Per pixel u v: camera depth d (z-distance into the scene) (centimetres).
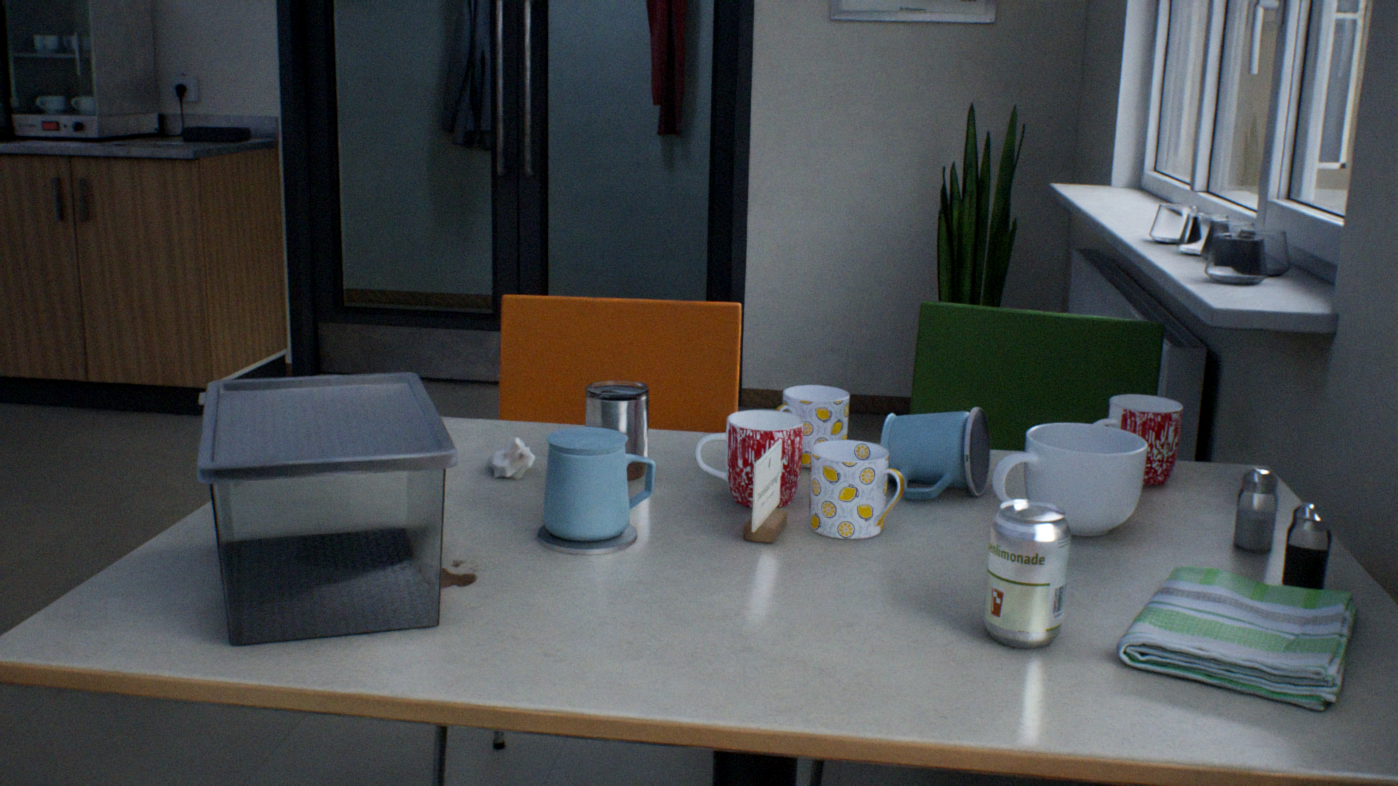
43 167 442.6
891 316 479.4
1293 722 102.6
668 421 224.8
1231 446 239.2
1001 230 426.4
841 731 99.8
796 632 116.9
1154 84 369.8
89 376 457.5
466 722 103.2
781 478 147.5
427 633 114.7
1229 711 104.2
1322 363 192.5
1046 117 457.2
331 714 104.9
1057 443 149.6
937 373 229.3
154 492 381.6
